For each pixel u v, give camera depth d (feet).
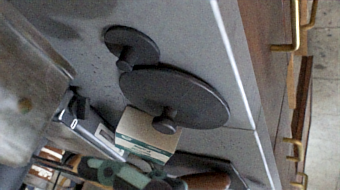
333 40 4.518
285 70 1.909
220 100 0.936
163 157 1.399
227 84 0.905
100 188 2.985
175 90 0.945
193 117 1.062
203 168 1.770
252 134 1.164
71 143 1.601
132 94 1.091
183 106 1.007
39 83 0.501
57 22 0.916
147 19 0.760
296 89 4.195
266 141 1.360
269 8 1.284
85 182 3.089
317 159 8.516
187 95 0.948
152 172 0.639
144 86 0.993
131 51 0.854
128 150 1.511
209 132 1.294
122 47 0.880
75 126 1.336
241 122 1.103
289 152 2.632
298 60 4.427
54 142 1.747
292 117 4.007
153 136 1.294
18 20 0.475
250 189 1.918
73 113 1.288
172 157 1.784
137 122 1.306
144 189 0.494
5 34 0.441
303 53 4.400
